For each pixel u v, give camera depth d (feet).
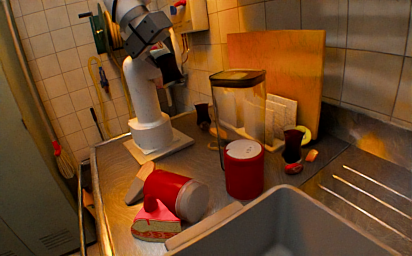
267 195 0.854
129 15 1.263
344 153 1.650
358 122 1.612
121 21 1.295
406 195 1.102
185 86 4.823
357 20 1.327
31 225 3.360
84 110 4.692
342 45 1.531
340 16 1.435
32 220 3.346
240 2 2.367
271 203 0.878
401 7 1.007
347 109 1.673
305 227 0.830
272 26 2.116
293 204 0.870
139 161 1.883
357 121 1.618
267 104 1.895
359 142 1.659
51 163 3.506
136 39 1.379
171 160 1.916
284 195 0.891
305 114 1.809
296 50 1.636
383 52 1.253
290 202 0.883
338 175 1.427
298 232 0.874
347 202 1.184
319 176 1.458
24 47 3.448
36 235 3.476
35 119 3.330
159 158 1.939
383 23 1.164
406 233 0.877
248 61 2.227
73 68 4.206
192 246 0.695
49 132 3.404
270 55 1.917
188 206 1.128
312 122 1.768
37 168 3.141
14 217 3.117
